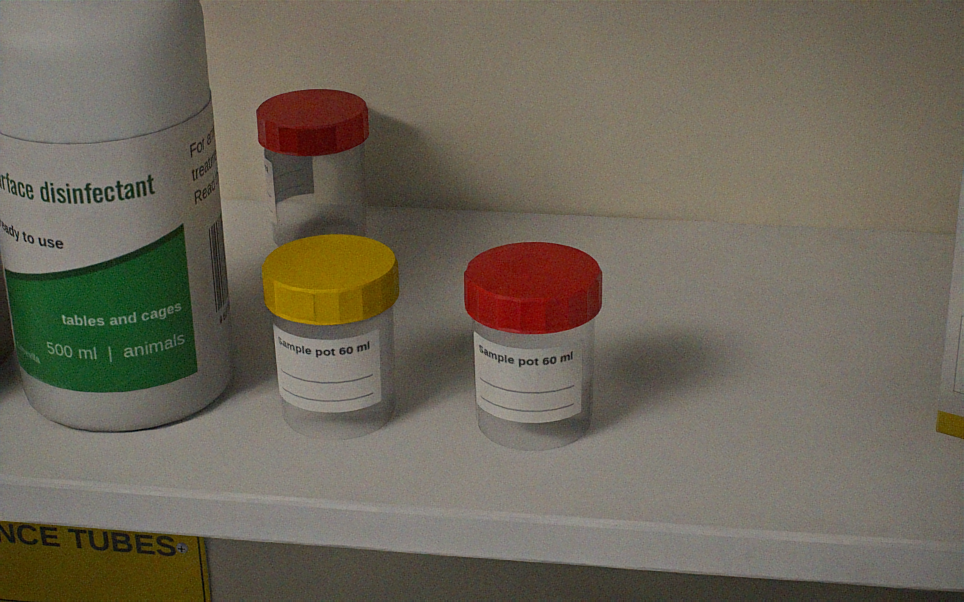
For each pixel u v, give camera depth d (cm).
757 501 59.0
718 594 87.6
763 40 75.2
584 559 58.8
